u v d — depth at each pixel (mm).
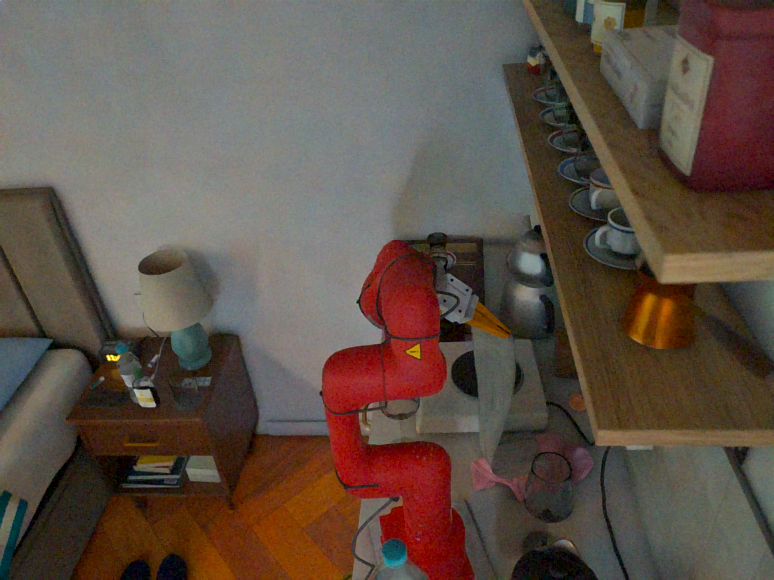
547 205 1009
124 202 1999
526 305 1546
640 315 715
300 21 1640
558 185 1062
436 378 845
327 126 1799
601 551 1112
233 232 2031
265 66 1715
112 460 2198
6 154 1935
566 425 1352
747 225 436
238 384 2260
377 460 957
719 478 803
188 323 1949
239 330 2270
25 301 2164
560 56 791
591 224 950
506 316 1604
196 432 1986
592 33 775
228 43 1687
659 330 706
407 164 1846
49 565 1973
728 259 414
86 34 1704
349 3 1605
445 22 1612
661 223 448
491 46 1637
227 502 2234
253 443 2544
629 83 613
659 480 1044
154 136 1860
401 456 958
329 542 2150
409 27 1626
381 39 1649
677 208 463
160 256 2001
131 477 2228
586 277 841
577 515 1174
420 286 837
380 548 1144
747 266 416
